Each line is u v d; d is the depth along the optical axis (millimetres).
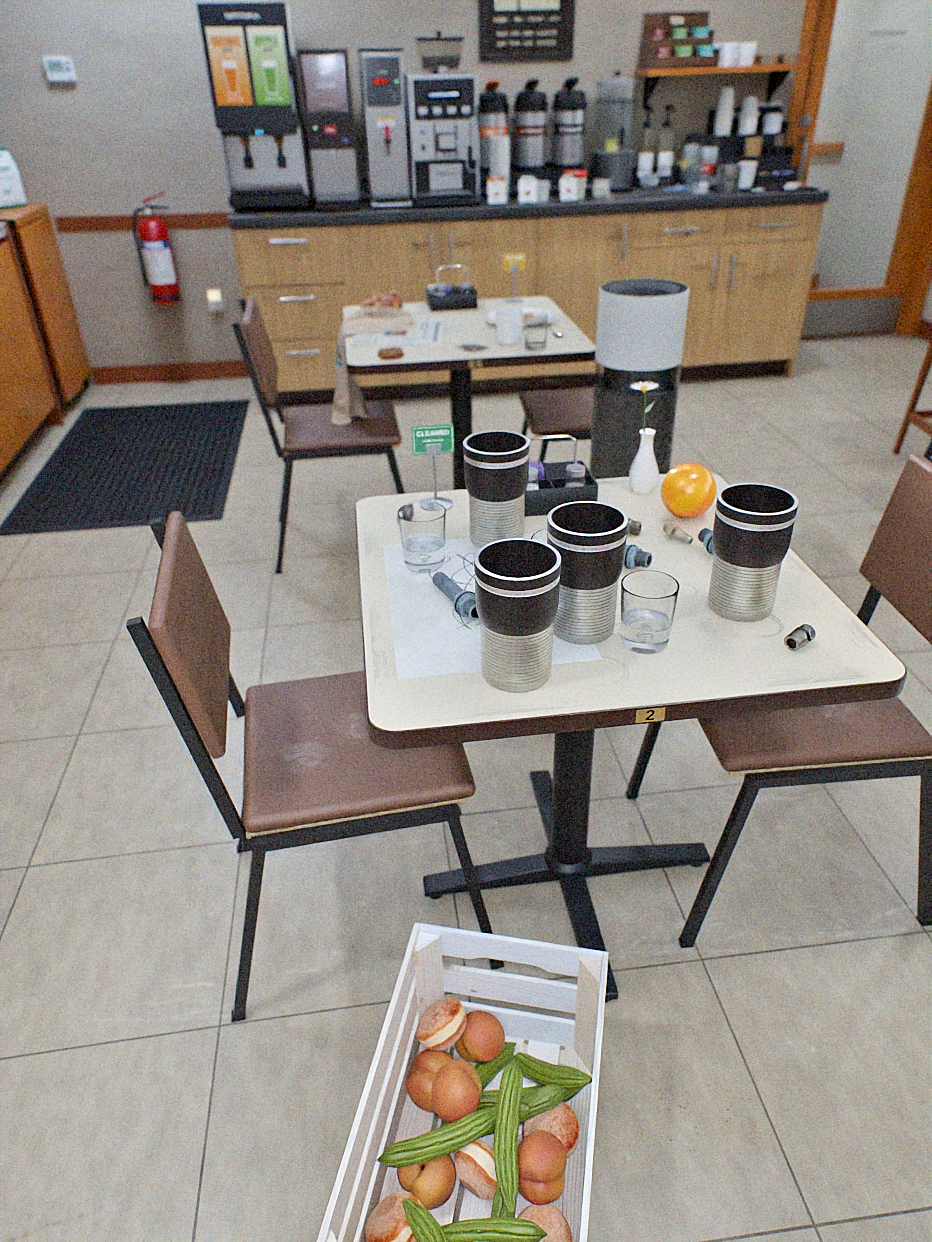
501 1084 1368
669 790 2123
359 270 4238
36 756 2278
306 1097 1513
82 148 4383
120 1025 1635
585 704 1193
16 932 1816
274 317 4297
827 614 1375
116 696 2489
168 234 4529
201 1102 1511
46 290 4311
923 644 2629
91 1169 1427
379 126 4125
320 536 3317
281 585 3006
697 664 1268
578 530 1325
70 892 1899
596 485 1678
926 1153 1424
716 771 2177
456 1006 1494
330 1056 1573
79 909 1861
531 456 3954
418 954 1450
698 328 4614
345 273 4237
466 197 4168
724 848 1608
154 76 4273
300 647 2680
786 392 4626
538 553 1202
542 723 1179
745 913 1816
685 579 1476
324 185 4277
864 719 1619
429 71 4410
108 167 4438
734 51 4345
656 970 1706
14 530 3387
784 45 4571
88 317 4779
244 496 3641
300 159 4038
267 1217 1361
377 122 4116
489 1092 1450
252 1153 1439
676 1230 1336
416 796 1479
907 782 2134
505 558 1215
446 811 1478
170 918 1834
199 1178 1411
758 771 1557
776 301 4598
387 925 1806
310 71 3837
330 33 4278
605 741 2280
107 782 2189
